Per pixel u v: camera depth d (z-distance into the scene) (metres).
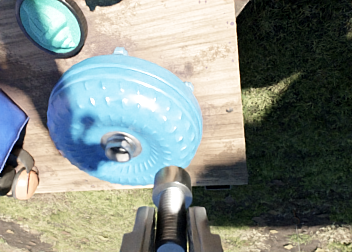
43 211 2.414
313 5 0.933
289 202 1.820
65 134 0.472
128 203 2.097
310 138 1.373
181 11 0.416
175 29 0.437
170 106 0.428
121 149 0.533
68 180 0.830
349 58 1.054
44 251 3.214
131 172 0.549
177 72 0.496
